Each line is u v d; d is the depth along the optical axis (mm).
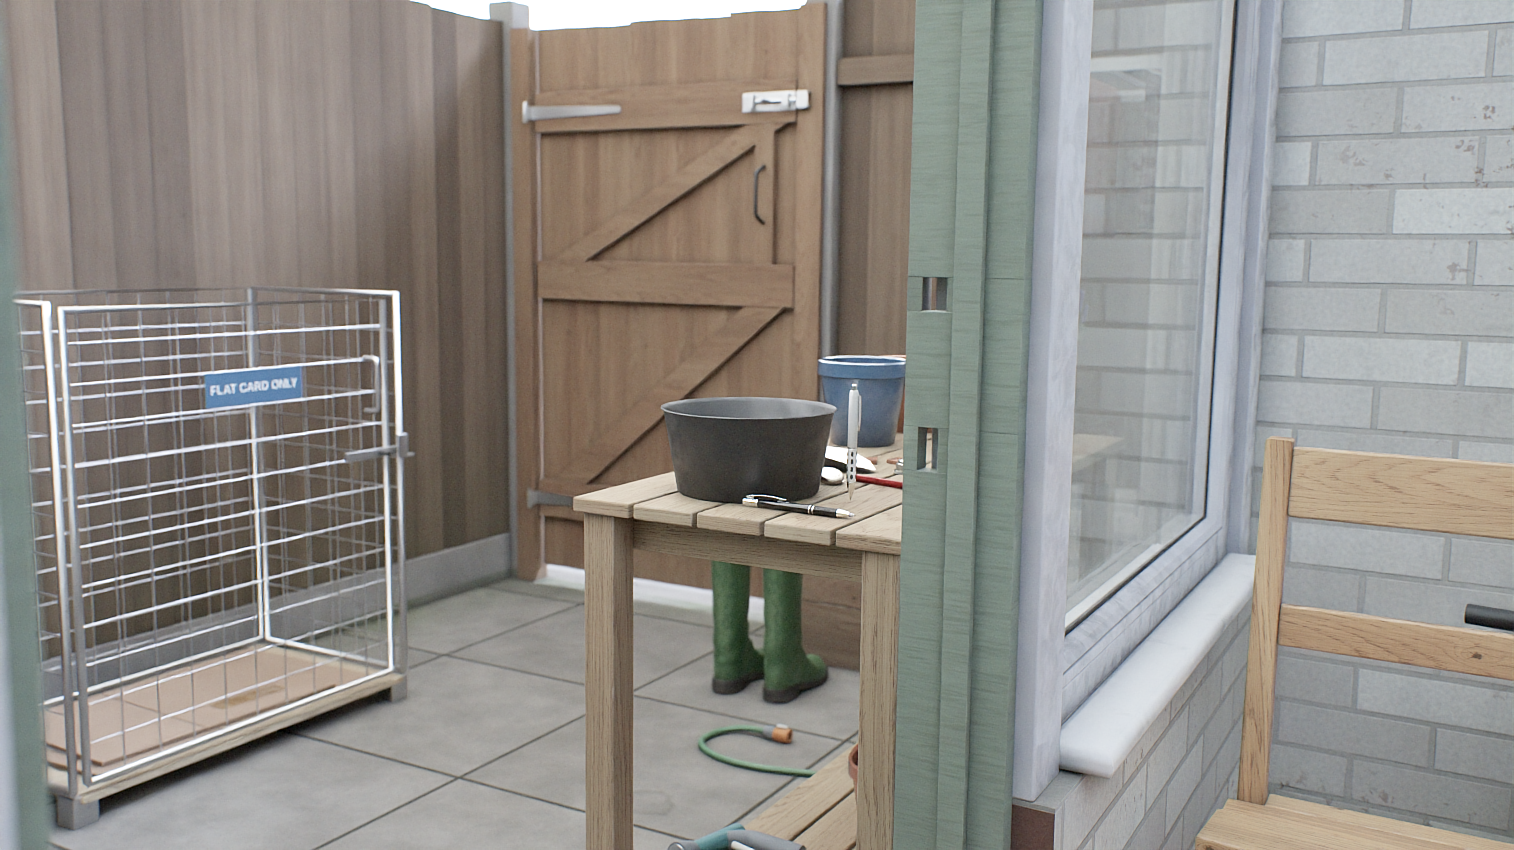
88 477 3062
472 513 4210
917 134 1160
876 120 3647
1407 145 1987
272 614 3534
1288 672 2154
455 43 3979
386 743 2917
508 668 3438
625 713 1616
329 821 2525
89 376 3043
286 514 3562
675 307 3991
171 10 3152
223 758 2828
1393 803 2098
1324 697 2131
